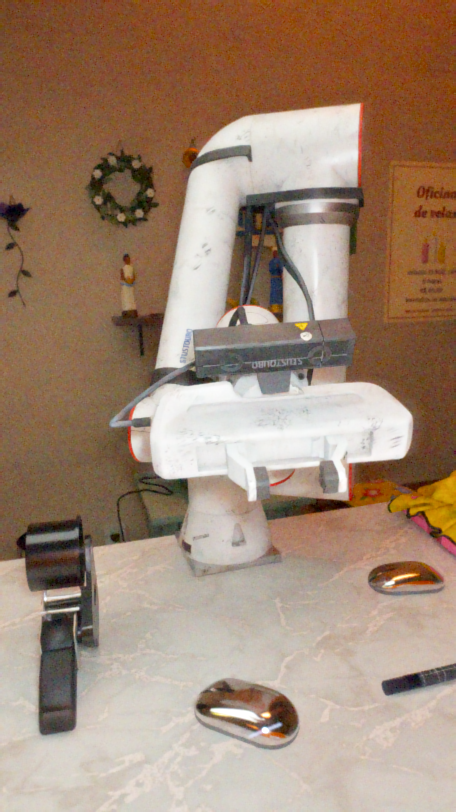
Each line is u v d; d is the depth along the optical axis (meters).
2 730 0.531
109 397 1.894
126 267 1.709
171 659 0.628
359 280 2.075
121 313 1.850
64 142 1.699
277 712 0.517
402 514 1.013
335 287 0.730
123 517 1.995
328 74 1.889
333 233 0.715
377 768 0.480
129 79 1.716
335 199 0.694
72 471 1.908
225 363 0.416
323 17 1.847
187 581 0.796
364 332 2.125
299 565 0.835
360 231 2.037
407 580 0.747
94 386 1.872
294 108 1.879
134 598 0.755
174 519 1.586
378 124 1.976
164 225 1.833
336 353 0.421
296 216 0.710
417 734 0.515
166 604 0.738
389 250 2.082
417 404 2.260
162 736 0.519
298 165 0.694
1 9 1.585
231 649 0.643
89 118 1.706
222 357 0.412
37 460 1.867
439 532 0.879
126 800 0.455
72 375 1.844
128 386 1.905
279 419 0.416
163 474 0.409
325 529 0.957
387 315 2.134
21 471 1.859
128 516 1.999
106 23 1.668
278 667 0.611
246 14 1.776
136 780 0.473
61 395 1.847
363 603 0.731
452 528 0.877
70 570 0.588
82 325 1.822
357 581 0.785
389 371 2.191
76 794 0.461
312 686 0.580
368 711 0.544
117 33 1.682
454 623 0.683
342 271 0.733
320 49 1.865
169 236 1.845
